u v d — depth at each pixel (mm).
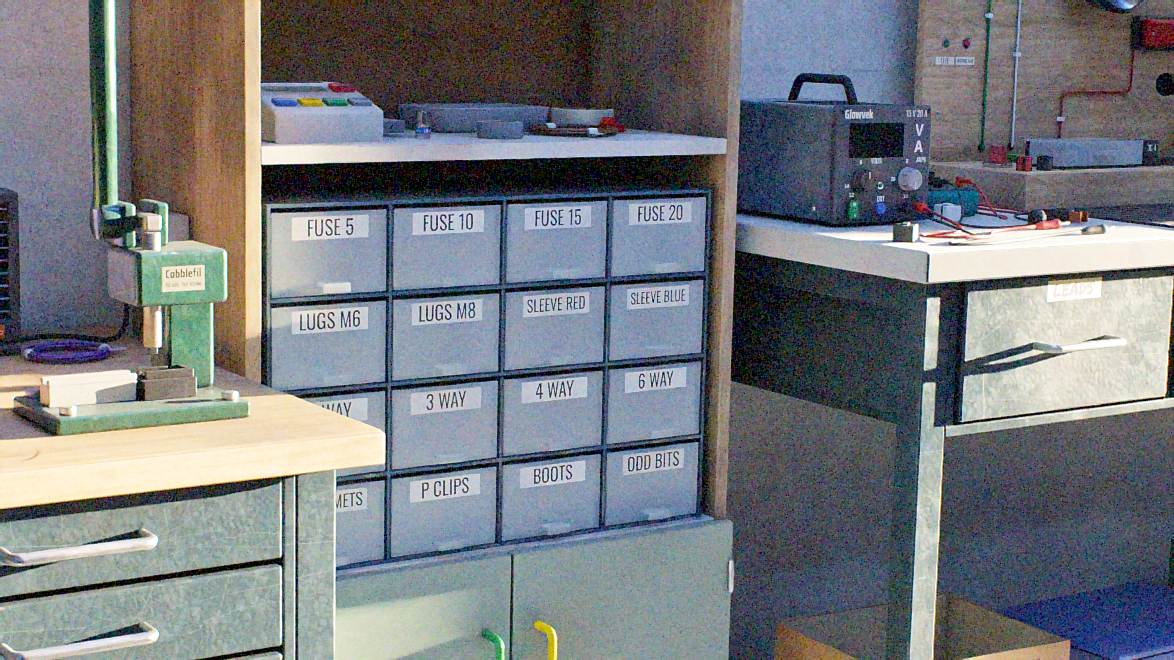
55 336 2198
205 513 1713
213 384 1967
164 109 2221
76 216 2291
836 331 2431
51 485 1605
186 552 1708
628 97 2558
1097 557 3352
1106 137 3077
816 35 2859
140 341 2210
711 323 2443
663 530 2406
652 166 2524
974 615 2763
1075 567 3325
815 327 2464
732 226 2416
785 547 2962
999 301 2296
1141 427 3368
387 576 2194
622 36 2560
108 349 2102
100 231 1789
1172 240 2406
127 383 1790
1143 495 3395
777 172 2497
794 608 2989
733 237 2419
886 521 3069
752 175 2539
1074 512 3304
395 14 2470
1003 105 2946
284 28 2391
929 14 2840
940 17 2852
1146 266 2387
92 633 1671
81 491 1620
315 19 2411
